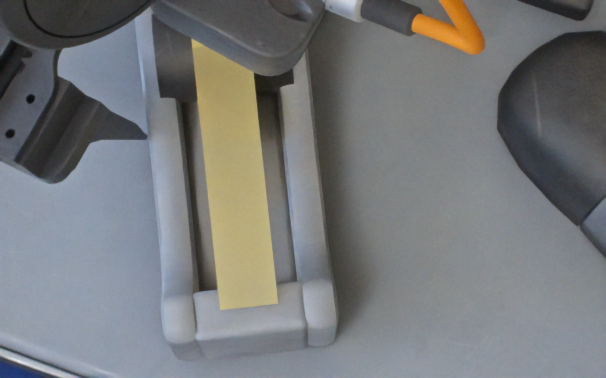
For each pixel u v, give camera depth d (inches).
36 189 25.40
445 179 25.46
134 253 25.21
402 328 25.00
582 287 25.14
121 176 25.45
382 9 18.17
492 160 25.53
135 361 24.89
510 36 25.92
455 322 25.03
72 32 16.88
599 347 24.96
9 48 21.03
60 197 25.38
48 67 20.72
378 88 25.74
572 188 24.37
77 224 25.30
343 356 24.92
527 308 25.07
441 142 25.58
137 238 25.26
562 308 25.08
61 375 24.96
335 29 25.93
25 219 25.31
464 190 25.43
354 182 25.45
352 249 25.24
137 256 25.20
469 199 25.40
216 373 24.86
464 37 17.60
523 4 26.02
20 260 25.18
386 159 25.52
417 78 25.78
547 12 26.00
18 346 24.96
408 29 18.09
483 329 25.01
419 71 25.80
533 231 25.31
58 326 24.99
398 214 25.35
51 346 24.93
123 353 24.91
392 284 25.14
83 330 24.98
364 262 25.20
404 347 24.95
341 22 25.95
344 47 25.87
